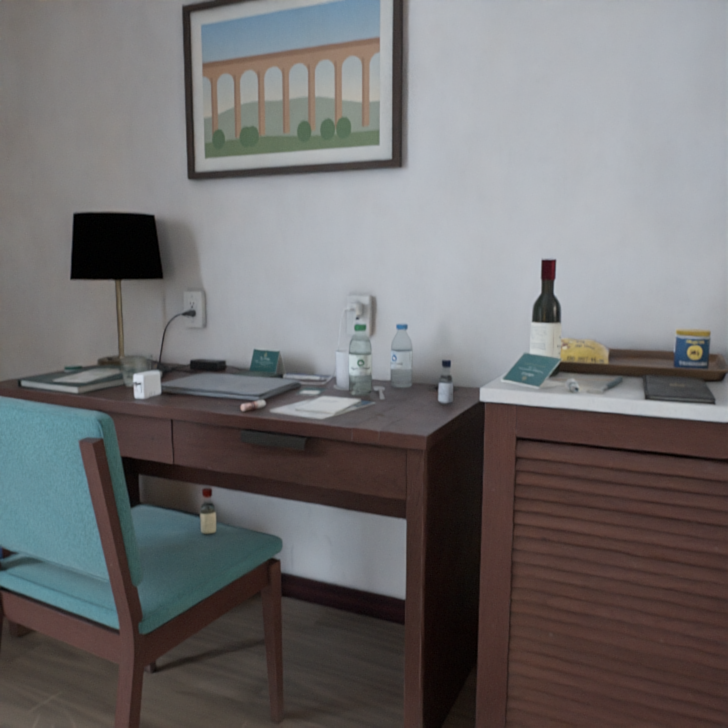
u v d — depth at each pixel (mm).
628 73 1619
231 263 2165
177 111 2174
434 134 1836
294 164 2011
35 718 1633
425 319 1917
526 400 1252
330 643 1967
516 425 1280
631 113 1628
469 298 1856
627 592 1237
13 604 1379
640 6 1589
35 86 2414
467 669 1787
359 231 1965
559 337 1401
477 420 1714
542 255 1760
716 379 1352
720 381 1360
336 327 2038
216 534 1556
